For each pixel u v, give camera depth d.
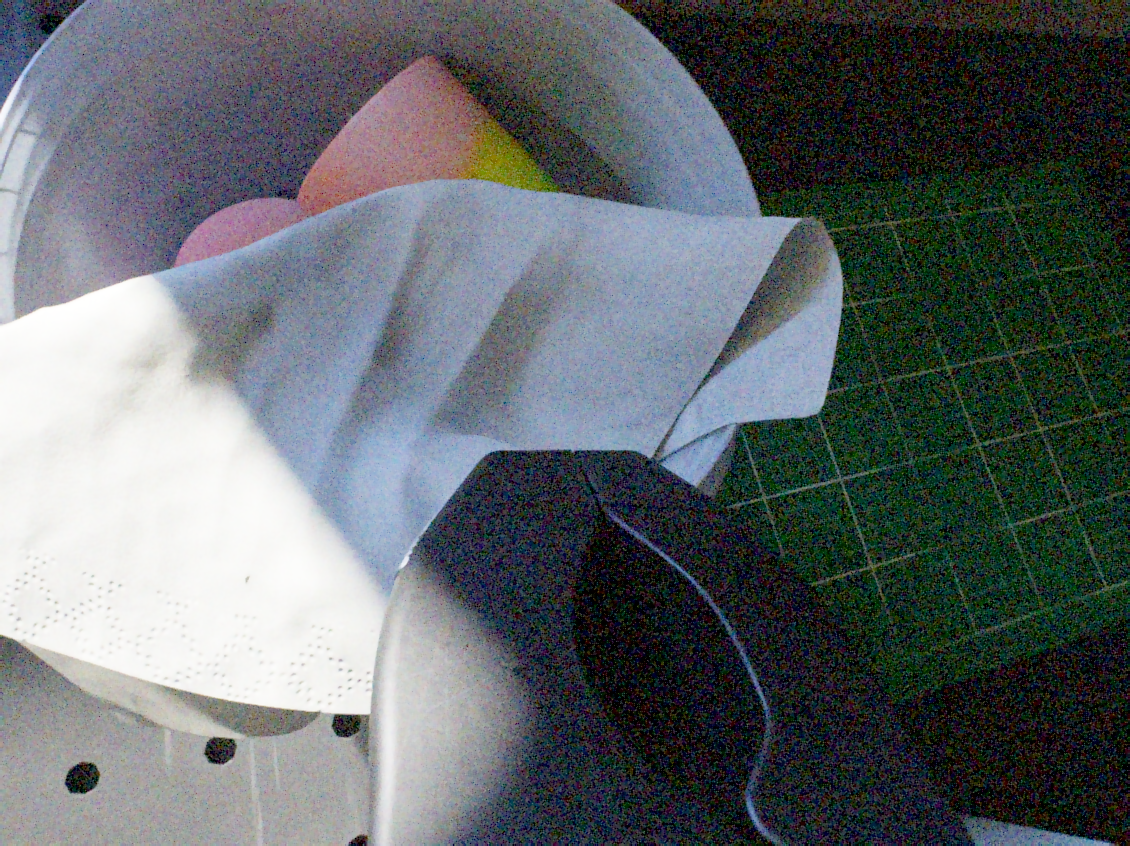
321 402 0.209
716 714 0.111
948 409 0.489
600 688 0.145
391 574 0.181
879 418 0.474
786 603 0.112
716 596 0.112
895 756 0.093
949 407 0.490
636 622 0.130
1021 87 0.596
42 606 0.167
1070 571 0.479
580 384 0.252
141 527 0.170
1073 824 0.434
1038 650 0.457
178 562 0.170
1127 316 0.552
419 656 0.096
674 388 0.241
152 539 0.170
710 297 0.222
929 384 0.491
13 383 0.170
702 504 0.135
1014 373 0.511
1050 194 0.567
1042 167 0.573
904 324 0.499
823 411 0.465
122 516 0.170
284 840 0.337
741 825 0.087
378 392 0.222
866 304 0.496
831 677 0.102
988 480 0.482
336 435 0.205
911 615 0.442
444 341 0.244
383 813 0.080
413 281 0.242
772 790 0.088
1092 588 0.479
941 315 0.509
